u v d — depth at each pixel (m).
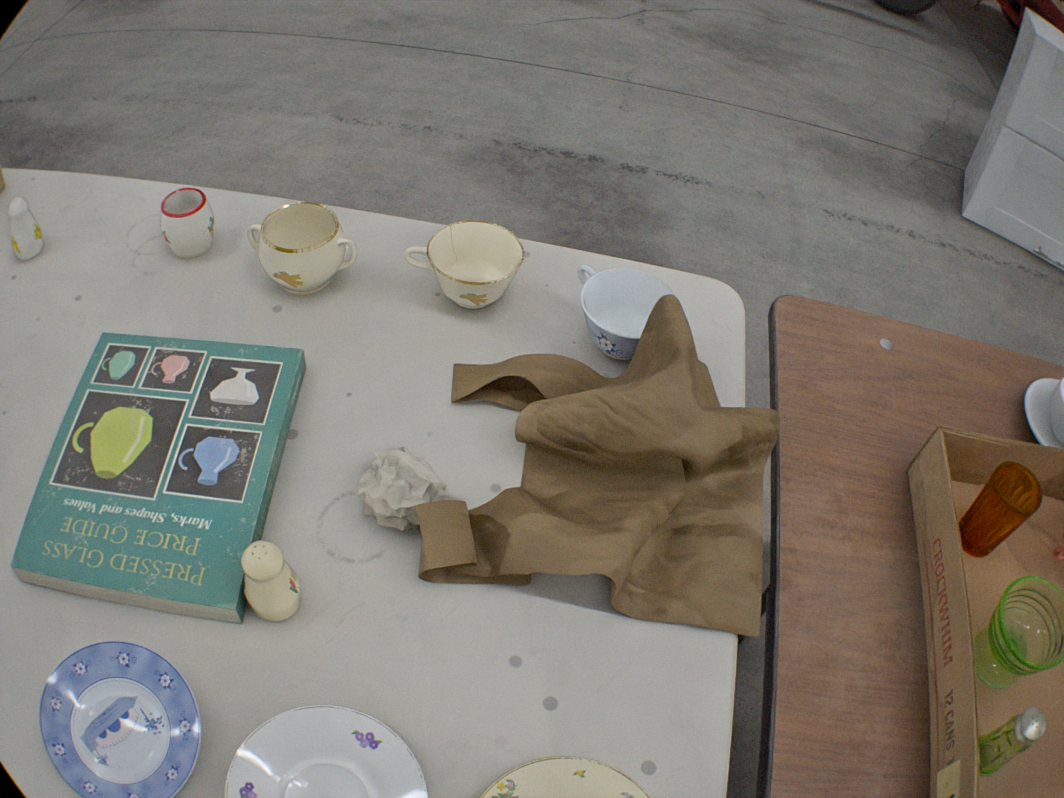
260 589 0.575
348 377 0.777
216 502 0.642
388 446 0.732
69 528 0.604
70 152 2.181
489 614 0.640
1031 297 2.247
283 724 0.543
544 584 0.663
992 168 2.295
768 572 1.545
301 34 2.735
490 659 0.616
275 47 2.657
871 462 0.783
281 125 2.328
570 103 2.563
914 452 0.798
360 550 0.662
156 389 0.707
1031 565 0.716
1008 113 2.140
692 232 2.193
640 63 2.815
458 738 0.572
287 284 0.809
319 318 0.822
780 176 2.439
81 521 0.610
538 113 2.500
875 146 2.671
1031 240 2.379
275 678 0.582
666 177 2.349
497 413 0.770
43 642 0.560
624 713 0.598
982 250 2.361
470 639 0.624
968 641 0.583
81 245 0.857
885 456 0.790
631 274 0.832
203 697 0.562
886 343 0.897
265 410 0.707
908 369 0.876
